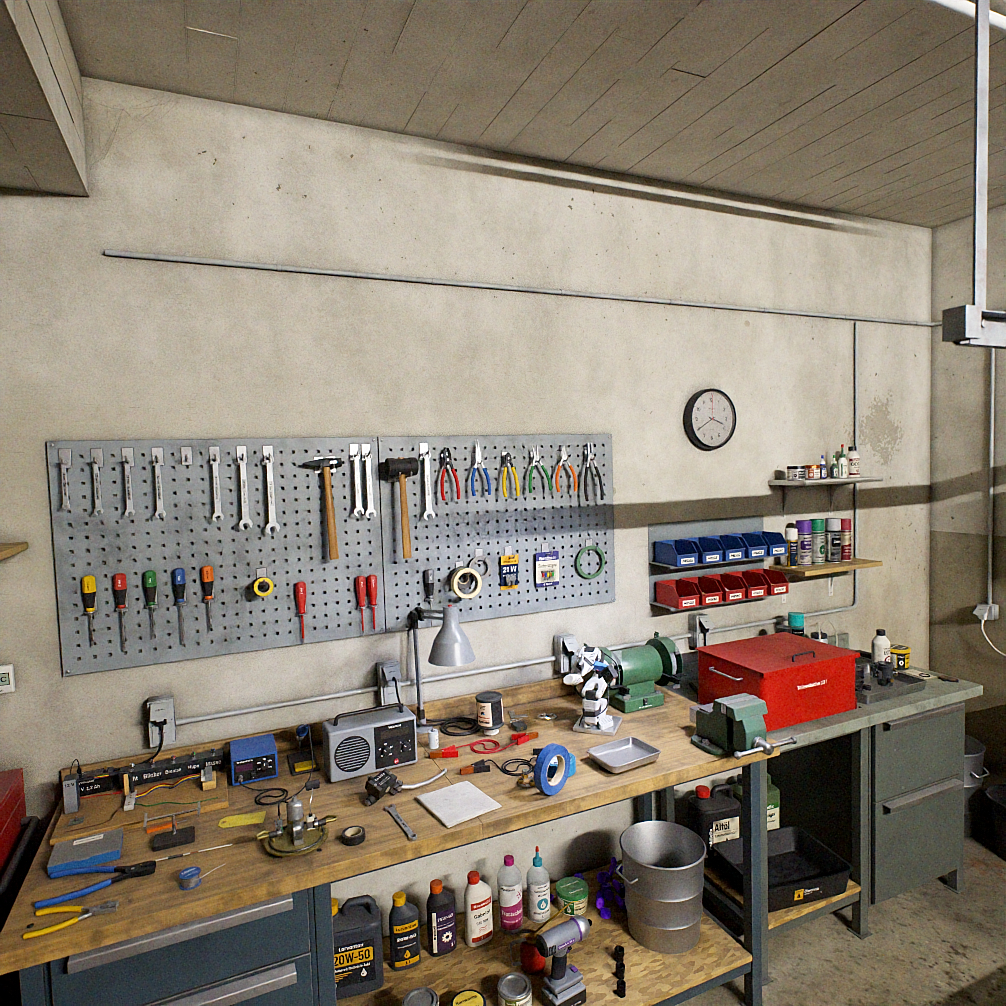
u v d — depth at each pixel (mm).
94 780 1820
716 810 2566
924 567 3385
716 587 2658
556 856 2552
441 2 1573
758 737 1902
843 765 2521
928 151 2441
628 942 2184
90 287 1851
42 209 1798
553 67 1846
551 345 2453
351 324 2150
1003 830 2848
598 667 2071
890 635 3299
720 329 2777
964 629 3258
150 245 1907
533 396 2431
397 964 2087
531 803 1734
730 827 2585
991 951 2356
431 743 2083
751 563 2899
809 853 2587
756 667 2228
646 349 2628
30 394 1804
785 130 2250
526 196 2387
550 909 2356
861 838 2422
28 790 1839
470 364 2325
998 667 3125
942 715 2505
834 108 2114
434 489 2275
